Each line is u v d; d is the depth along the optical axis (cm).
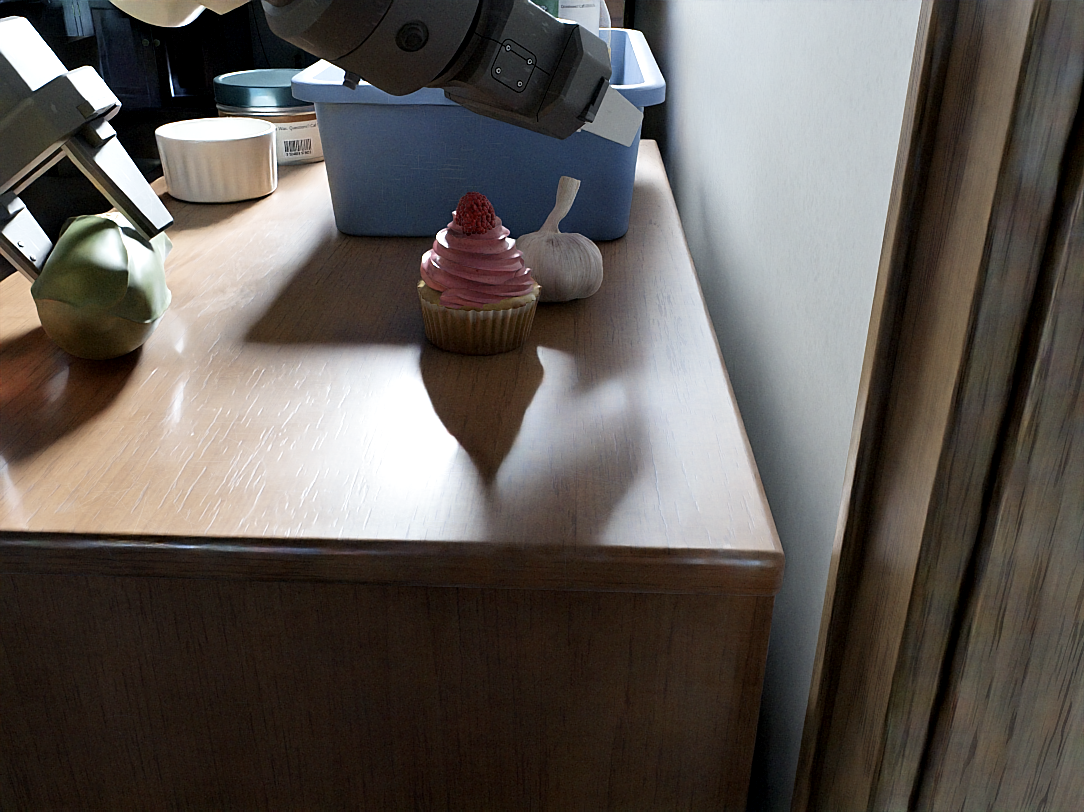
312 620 40.0
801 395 43.6
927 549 24.6
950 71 23.5
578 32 51.6
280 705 42.0
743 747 42.1
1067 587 24.1
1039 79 19.7
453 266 50.9
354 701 41.8
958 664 25.6
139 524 38.0
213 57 525.4
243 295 60.0
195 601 39.8
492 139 66.7
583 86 51.7
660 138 119.8
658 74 69.1
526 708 41.6
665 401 47.7
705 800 43.5
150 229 52.8
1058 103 19.9
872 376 27.4
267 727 42.6
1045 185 20.6
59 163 457.3
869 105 34.5
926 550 24.6
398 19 46.6
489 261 50.9
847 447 36.2
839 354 37.6
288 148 88.9
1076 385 21.8
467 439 44.2
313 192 81.3
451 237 51.3
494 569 37.2
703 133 79.4
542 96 52.3
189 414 46.1
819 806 33.8
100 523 38.0
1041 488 23.0
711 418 46.2
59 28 522.2
